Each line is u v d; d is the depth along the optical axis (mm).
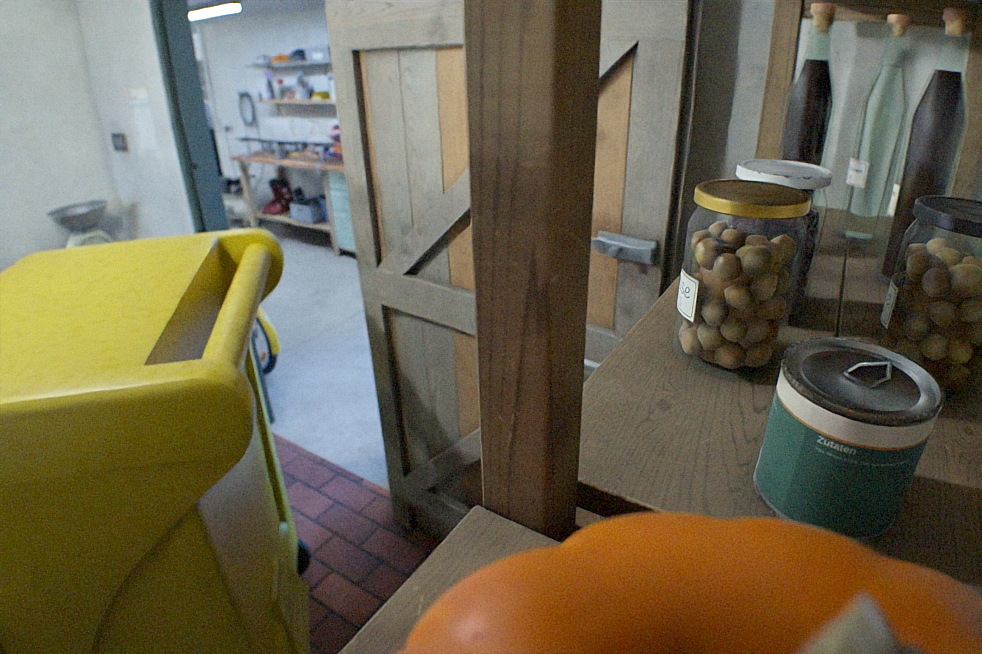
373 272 1696
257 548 1353
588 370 1344
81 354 819
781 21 853
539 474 289
